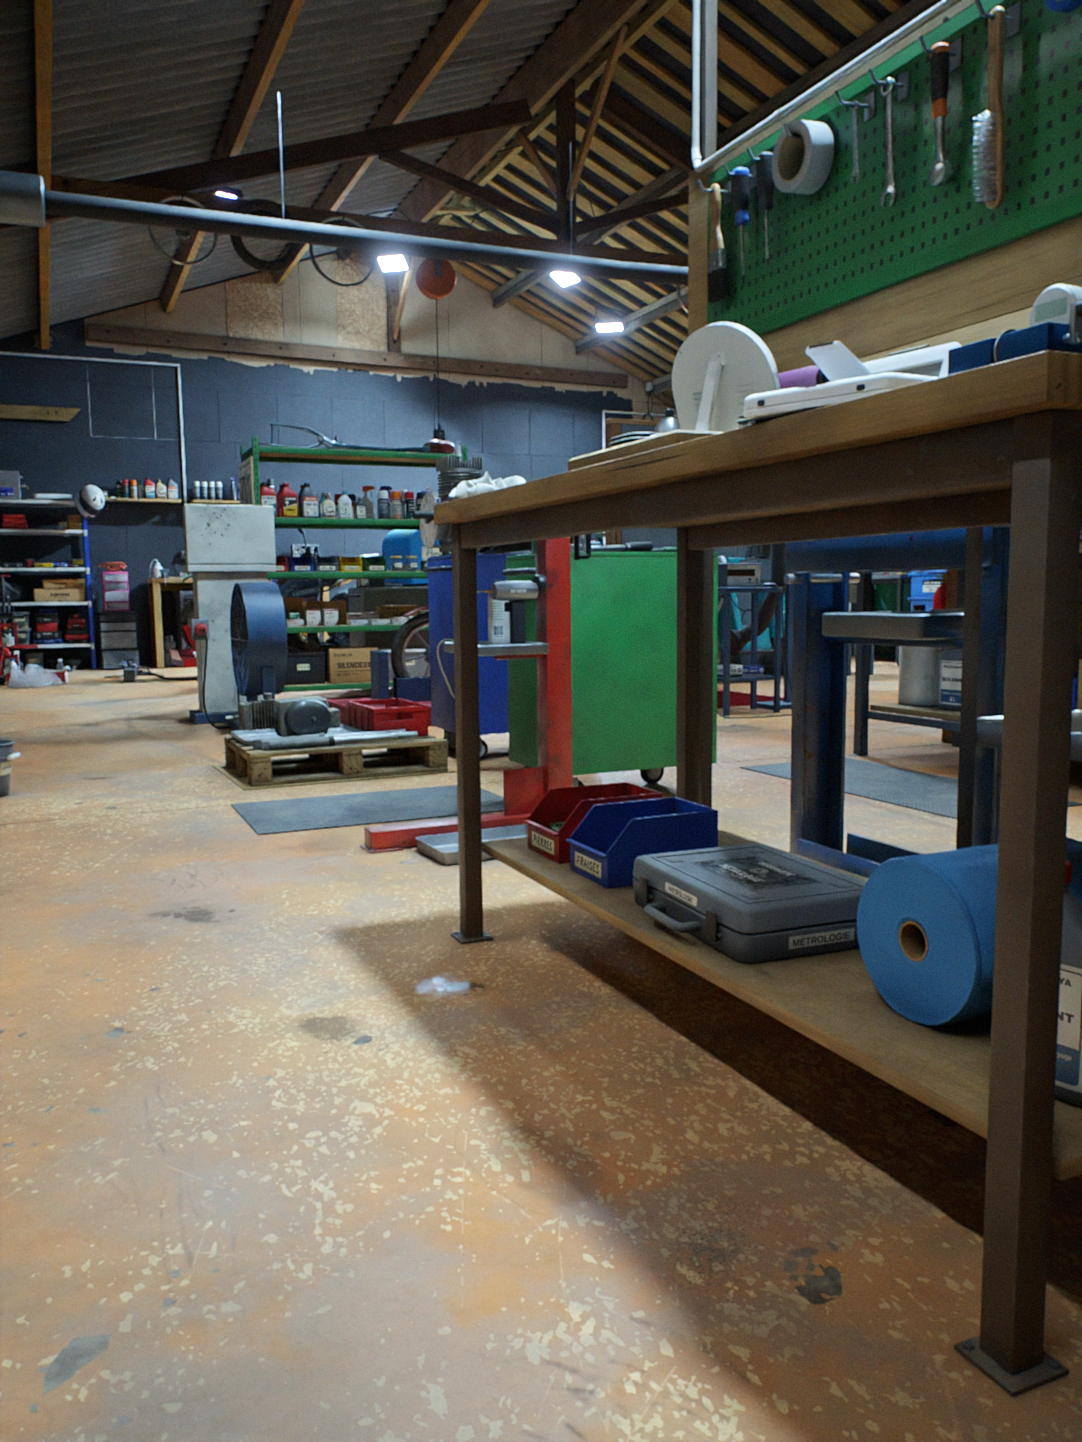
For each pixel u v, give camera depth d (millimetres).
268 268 7634
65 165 7417
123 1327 1085
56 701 7978
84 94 6470
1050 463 899
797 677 2518
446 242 5786
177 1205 1303
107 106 6701
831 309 1979
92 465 11826
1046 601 912
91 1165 1398
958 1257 1181
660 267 6277
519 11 7479
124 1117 1527
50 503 11291
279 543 12706
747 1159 1391
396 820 3520
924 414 981
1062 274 1534
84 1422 960
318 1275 1164
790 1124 1481
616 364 14154
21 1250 1216
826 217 1952
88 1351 1051
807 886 1628
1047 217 1532
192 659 9822
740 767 4510
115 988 2037
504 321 13521
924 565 2104
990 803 2018
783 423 1167
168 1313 1105
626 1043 1756
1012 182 1582
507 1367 1021
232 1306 1115
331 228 5542
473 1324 1082
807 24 7418
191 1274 1169
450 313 13237
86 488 11267
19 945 2301
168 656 11898
